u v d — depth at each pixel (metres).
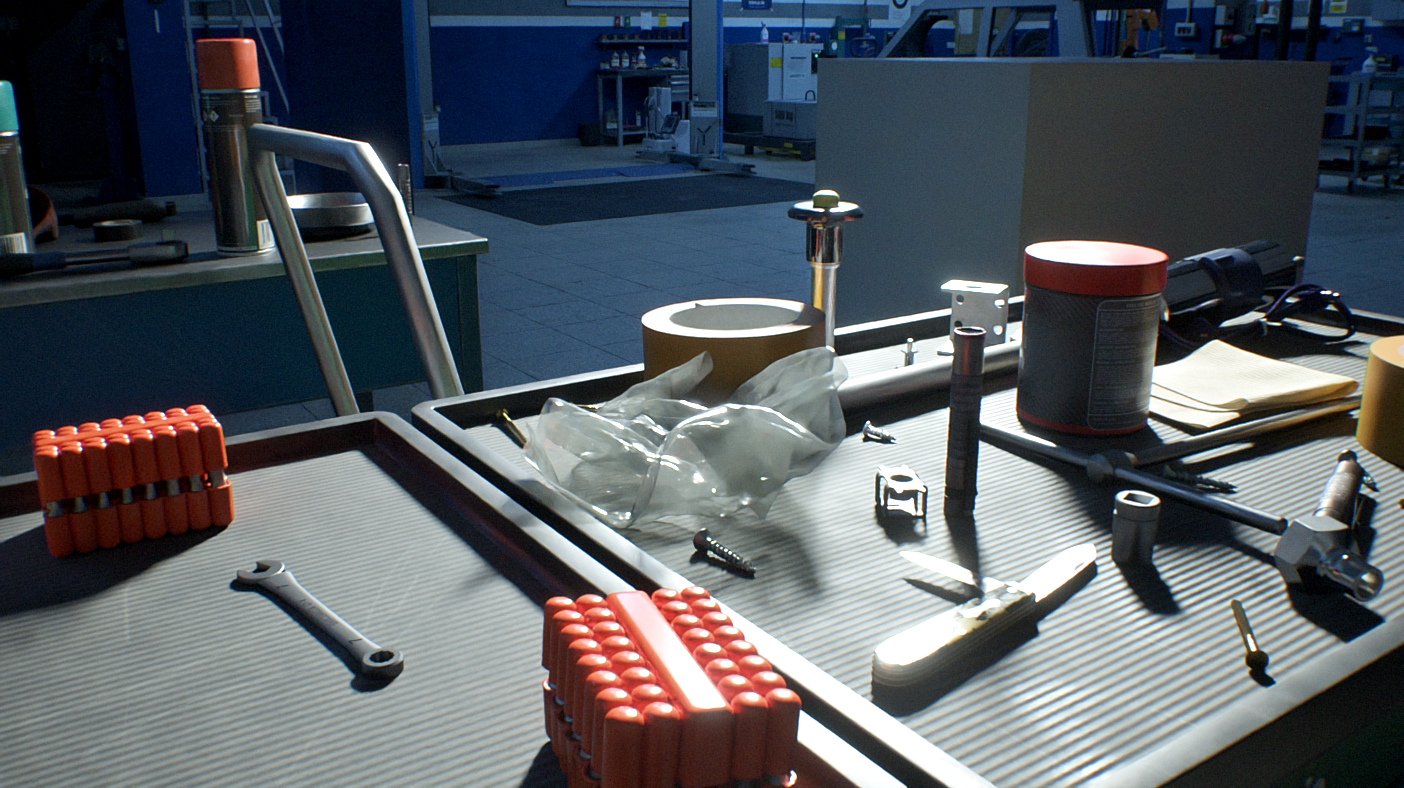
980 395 0.508
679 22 14.448
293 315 1.304
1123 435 0.625
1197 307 0.801
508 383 4.102
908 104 2.229
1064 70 1.920
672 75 13.933
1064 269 0.605
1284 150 2.166
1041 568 0.461
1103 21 11.369
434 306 0.820
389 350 1.377
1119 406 0.618
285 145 0.925
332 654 0.408
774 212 8.240
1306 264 6.216
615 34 13.846
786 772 0.299
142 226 1.536
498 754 0.349
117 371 1.214
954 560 0.478
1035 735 0.356
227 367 1.277
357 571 0.473
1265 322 0.793
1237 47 7.644
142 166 8.727
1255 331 0.793
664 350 0.650
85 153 10.737
